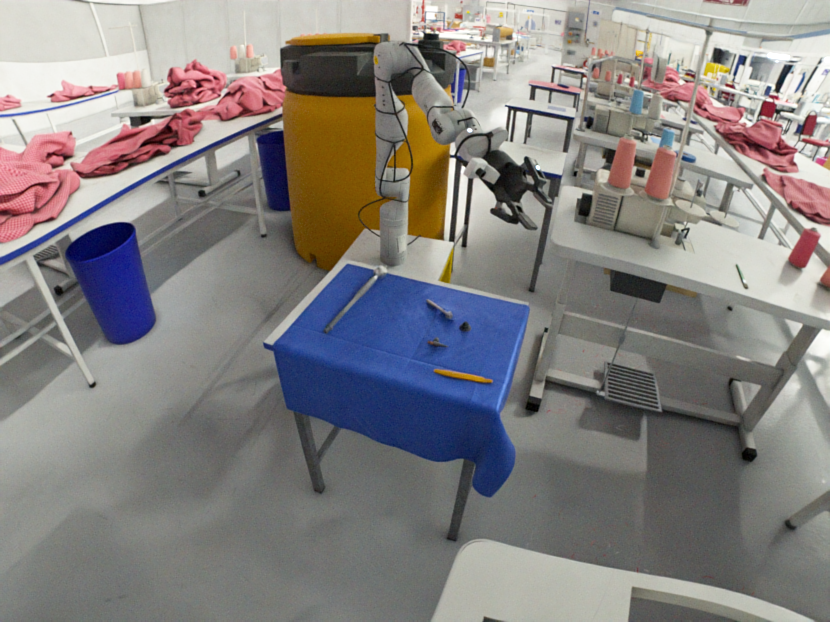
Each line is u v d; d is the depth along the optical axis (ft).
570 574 1.830
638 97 7.340
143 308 6.484
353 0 20.062
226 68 24.683
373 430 3.459
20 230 4.326
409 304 3.791
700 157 8.074
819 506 3.871
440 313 3.668
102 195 5.252
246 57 13.521
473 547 1.963
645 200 4.019
